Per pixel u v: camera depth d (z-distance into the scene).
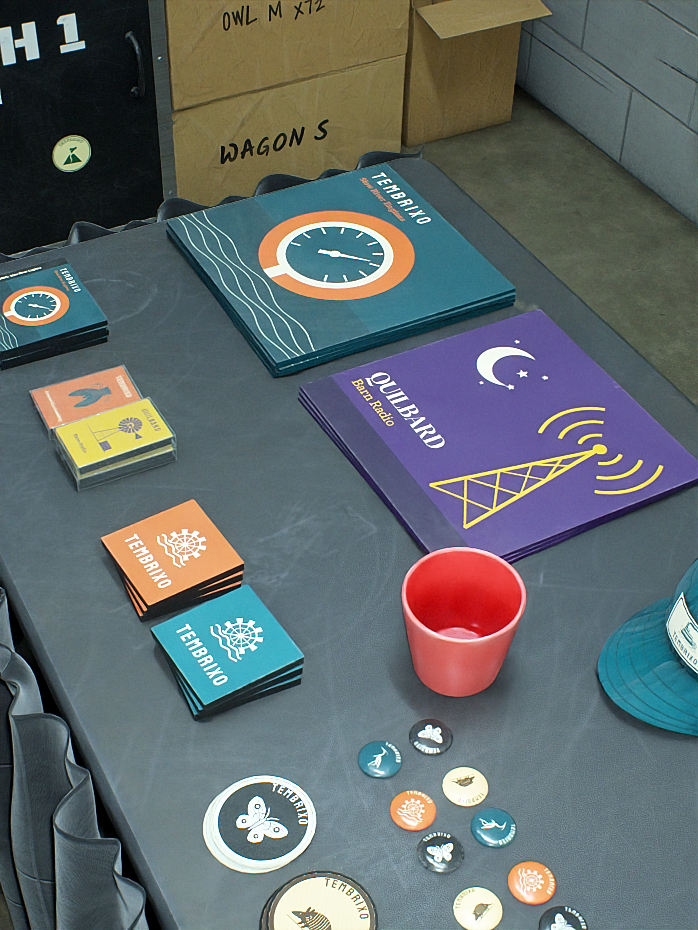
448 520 1.352
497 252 1.716
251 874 1.081
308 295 1.604
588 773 1.156
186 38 2.733
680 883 1.082
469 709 1.202
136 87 2.567
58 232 2.689
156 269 1.674
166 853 1.093
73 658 1.234
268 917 1.049
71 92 2.515
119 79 2.545
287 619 1.273
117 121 2.598
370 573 1.317
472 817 1.123
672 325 2.838
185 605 1.278
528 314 1.601
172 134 2.673
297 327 1.559
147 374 1.527
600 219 3.123
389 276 1.635
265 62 2.860
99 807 1.973
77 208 2.675
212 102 2.868
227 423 1.470
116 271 1.669
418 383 1.505
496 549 1.325
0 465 1.416
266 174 3.049
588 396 1.495
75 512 1.368
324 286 1.617
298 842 1.098
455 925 1.053
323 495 1.393
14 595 1.290
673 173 3.123
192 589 1.267
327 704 1.203
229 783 1.142
